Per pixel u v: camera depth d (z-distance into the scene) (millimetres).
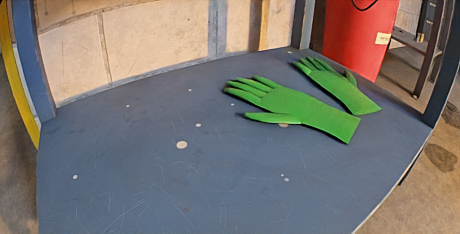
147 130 341
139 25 535
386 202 454
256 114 368
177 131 343
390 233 388
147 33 560
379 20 604
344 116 376
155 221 226
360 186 272
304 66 521
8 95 769
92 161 282
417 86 853
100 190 247
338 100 436
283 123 370
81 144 306
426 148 601
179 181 272
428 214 410
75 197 232
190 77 478
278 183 277
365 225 412
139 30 542
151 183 266
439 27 653
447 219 385
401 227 395
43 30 380
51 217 201
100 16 463
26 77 280
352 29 658
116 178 265
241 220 236
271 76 497
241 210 246
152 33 568
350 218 235
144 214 231
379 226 406
